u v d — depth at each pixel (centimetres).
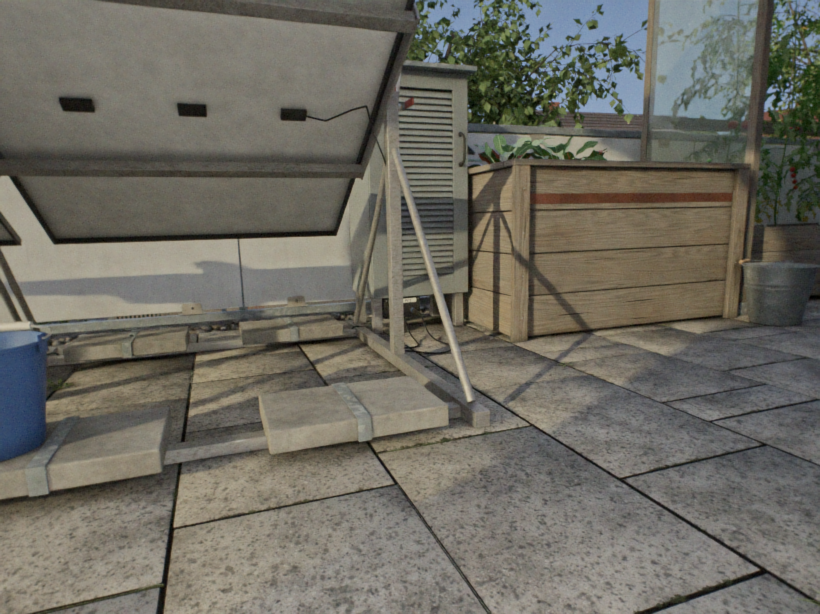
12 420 95.9
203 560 79.4
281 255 266.7
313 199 218.0
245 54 144.3
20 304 178.8
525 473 104.4
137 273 245.4
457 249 240.5
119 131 161.8
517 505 92.8
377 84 164.3
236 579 75.0
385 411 116.9
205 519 90.6
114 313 244.8
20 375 95.8
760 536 82.3
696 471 103.5
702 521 86.7
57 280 234.8
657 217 231.8
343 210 226.4
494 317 230.8
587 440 119.1
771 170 374.4
